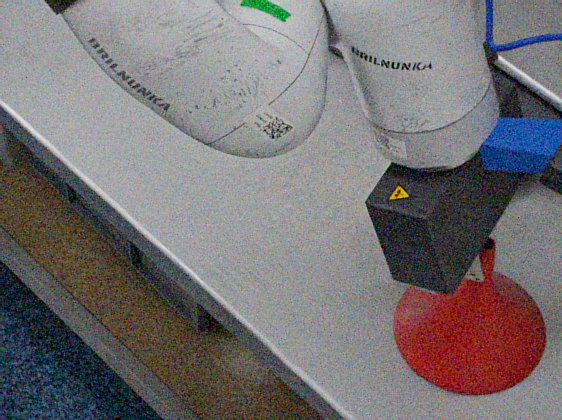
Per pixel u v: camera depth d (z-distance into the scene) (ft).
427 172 2.797
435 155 2.705
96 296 6.052
